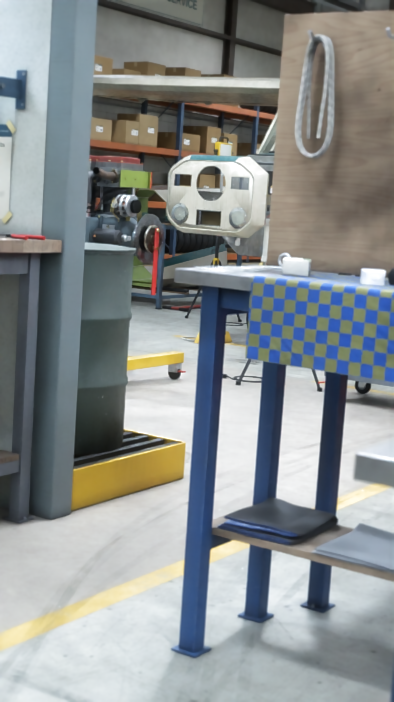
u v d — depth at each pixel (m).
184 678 2.512
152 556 3.343
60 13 3.457
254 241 8.944
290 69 2.789
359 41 2.680
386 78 2.649
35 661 2.550
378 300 2.259
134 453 4.057
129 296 4.075
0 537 3.427
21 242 3.368
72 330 3.601
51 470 3.619
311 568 2.993
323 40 2.678
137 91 10.678
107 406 4.020
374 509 4.029
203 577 2.632
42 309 3.589
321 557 2.483
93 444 4.001
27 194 3.588
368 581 3.247
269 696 2.449
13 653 2.585
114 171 6.082
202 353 2.562
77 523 3.623
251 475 4.407
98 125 15.787
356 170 2.710
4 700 2.347
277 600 3.043
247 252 8.988
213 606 2.967
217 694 2.442
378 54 2.655
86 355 3.934
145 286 10.901
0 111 3.626
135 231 6.005
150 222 6.104
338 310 2.310
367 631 2.863
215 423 2.588
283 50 2.796
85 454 4.055
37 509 3.666
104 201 6.188
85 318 3.905
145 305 10.825
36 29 3.515
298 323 2.365
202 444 2.581
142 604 2.947
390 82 2.644
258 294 2.414
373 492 4.267
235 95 10.175
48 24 3.487
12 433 3.584
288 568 3.315
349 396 6.397
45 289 3.575
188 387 6.341
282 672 2.579
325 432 2.939
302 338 2.362
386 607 3.045
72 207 3.524
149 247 6.075
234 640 2.747
